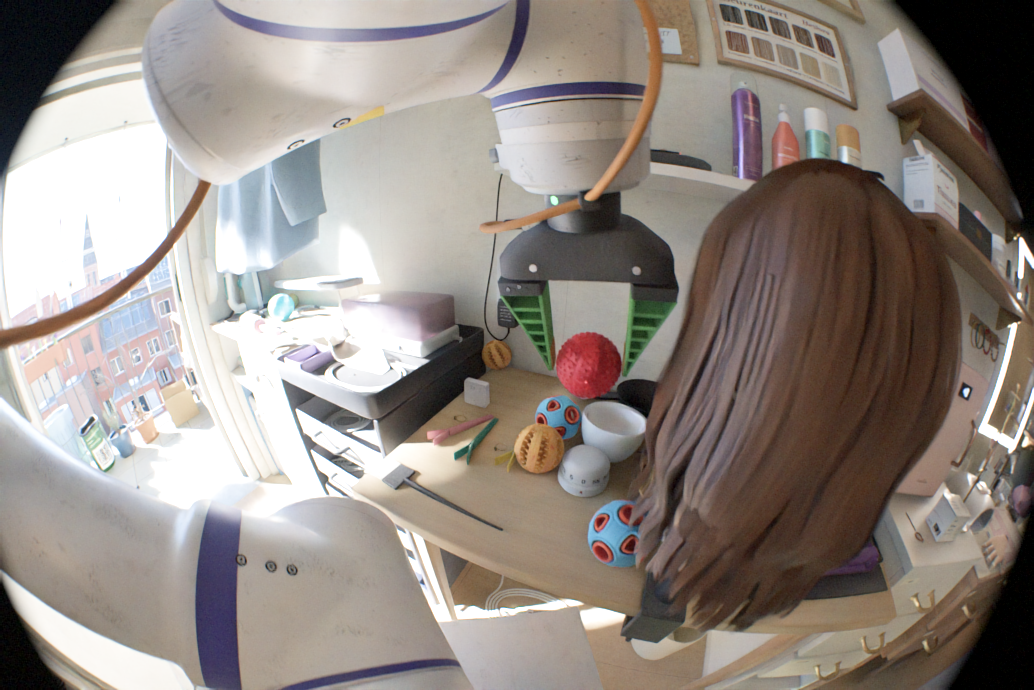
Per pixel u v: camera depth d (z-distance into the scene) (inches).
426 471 16.78
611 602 9.89
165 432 55.82
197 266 30.90
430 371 22.02
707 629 4.71
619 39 3.19
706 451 4.58
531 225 8.26
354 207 30.10
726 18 7.89
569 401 18.49
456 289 29.04
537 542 12.78
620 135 4.75
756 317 3.57
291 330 26.01
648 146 5.38
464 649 12.45
